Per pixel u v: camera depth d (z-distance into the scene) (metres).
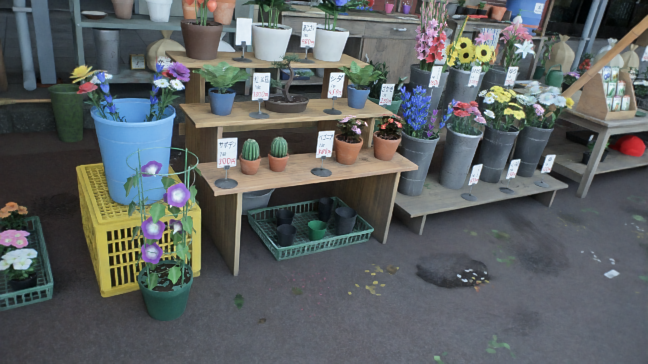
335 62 2.320
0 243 1.693
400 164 2.139
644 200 3.155
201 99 2.045
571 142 3.640
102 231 1.605
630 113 2.939
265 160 2.001
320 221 2.243
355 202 2.436
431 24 2.628
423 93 2.389
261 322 1.700
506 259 2.279
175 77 1.666
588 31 6.047
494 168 2.701
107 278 1.691
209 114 1.924
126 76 3.283
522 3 4.986
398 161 2.169
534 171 2.907
